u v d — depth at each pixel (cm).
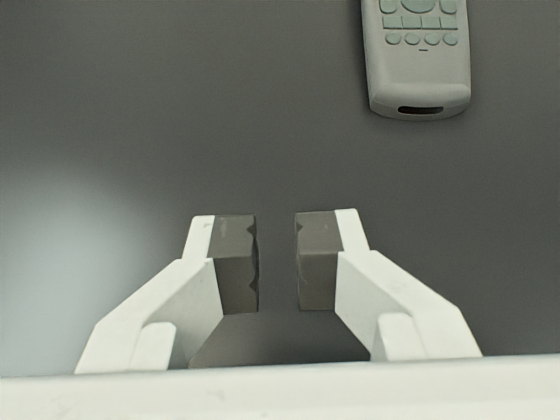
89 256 18.1
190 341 7.9
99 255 18.1
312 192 19.3
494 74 22.5
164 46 24.0
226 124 21.3
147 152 20.6
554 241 17.9
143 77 22.9
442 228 18.3
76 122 21.6
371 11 21.5
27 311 17.0
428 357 5.7
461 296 16.9
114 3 25.9
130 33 24.6
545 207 18.7
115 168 20.2
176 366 6.2
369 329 7.7
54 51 24.0
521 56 23.0
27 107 22.1
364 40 21.8
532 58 23.0
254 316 16.7
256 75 22.8
